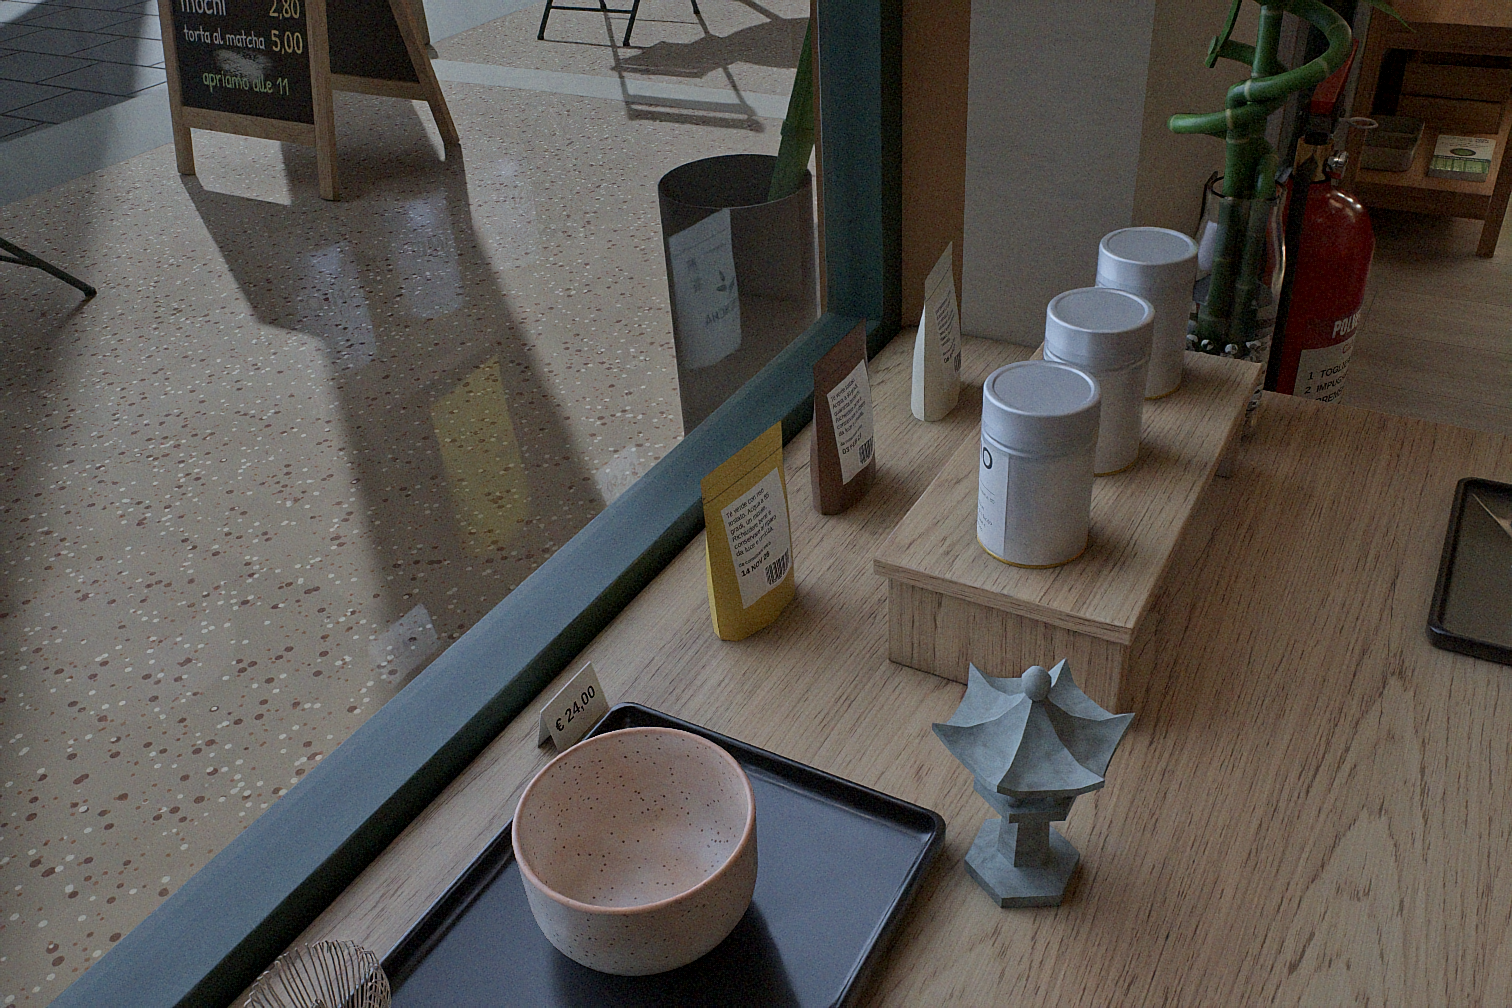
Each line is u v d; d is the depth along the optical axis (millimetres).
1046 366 745
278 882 681
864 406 965
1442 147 2543
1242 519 936
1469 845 680
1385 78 2893
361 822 713
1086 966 632
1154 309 870
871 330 1182
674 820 691
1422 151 2578
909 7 1074
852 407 947
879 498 987
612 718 774
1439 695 774
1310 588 865
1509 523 903
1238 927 646
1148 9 981
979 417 1079
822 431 929
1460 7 2344
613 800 690
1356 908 651
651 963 599
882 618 866
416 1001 631
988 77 1072
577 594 875
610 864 676
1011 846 664
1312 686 787
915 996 624
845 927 653
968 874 683
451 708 787
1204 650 820
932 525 798
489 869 693
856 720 786
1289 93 871
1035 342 1179
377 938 672
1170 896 664
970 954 642
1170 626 841
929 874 685
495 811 741
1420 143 2617
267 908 667
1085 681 755
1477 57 2796
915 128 1128
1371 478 970
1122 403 804
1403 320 2234
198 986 631
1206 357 957
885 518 964
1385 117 2639
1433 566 877
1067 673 656
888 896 667
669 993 627
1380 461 988
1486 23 2246
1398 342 2169
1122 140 1043
